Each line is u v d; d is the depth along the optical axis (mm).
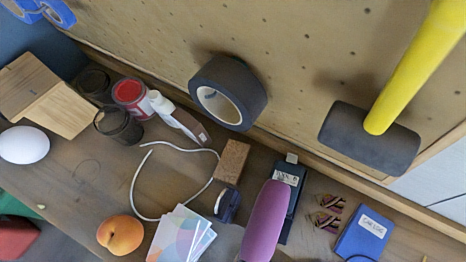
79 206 650
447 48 161
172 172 676
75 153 707
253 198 643
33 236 1405
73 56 775
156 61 555
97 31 576
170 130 724
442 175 426
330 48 278
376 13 219
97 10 484
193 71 504
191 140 710
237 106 371
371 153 276
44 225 1472
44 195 664
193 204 642
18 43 646
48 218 641
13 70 620
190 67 495
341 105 290
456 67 224
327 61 297
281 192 447
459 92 248
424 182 476
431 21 152
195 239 563
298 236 605
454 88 243
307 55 305
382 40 238
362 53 262
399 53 241
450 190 454
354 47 261
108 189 665
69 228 630
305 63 319
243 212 631
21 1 502
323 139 296
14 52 647
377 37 238
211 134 715
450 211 525
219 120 439
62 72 767
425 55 170
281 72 360
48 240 1440
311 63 313
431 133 314
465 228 543
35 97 587
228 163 650
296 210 622
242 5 288
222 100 446
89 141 720
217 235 612
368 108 333
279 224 435
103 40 607
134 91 675
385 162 275
